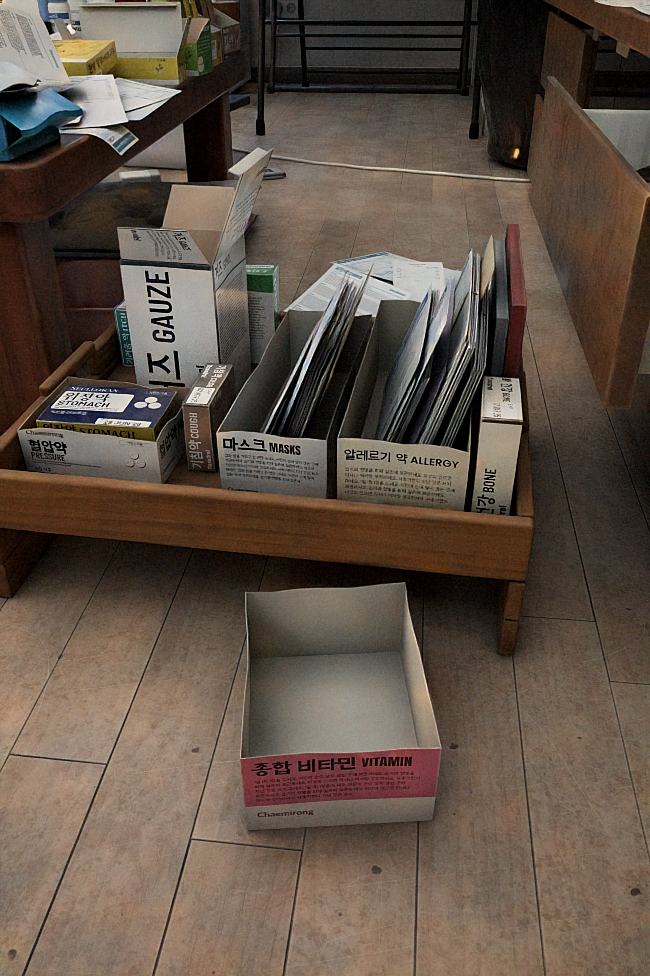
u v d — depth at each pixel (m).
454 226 1.722
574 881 0.523
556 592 0.755
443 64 3.397
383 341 0.909
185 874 0.528
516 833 0.551
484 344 0.686
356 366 0.800
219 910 0.508
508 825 0.556
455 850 0.541
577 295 0.675
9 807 0.570
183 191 0.840
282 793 0.536
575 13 1.316
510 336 0.677
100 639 0.708
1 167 0.778
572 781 0.585
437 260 1.539
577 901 0.512
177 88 1.205
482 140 2.466
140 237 0.735
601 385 0.571
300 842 0.547
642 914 0.504
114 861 0.536
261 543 0.667
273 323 0.918
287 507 0.643
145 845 0.546
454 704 0.645
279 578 0.774
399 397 0.695
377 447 0.636
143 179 1.985
